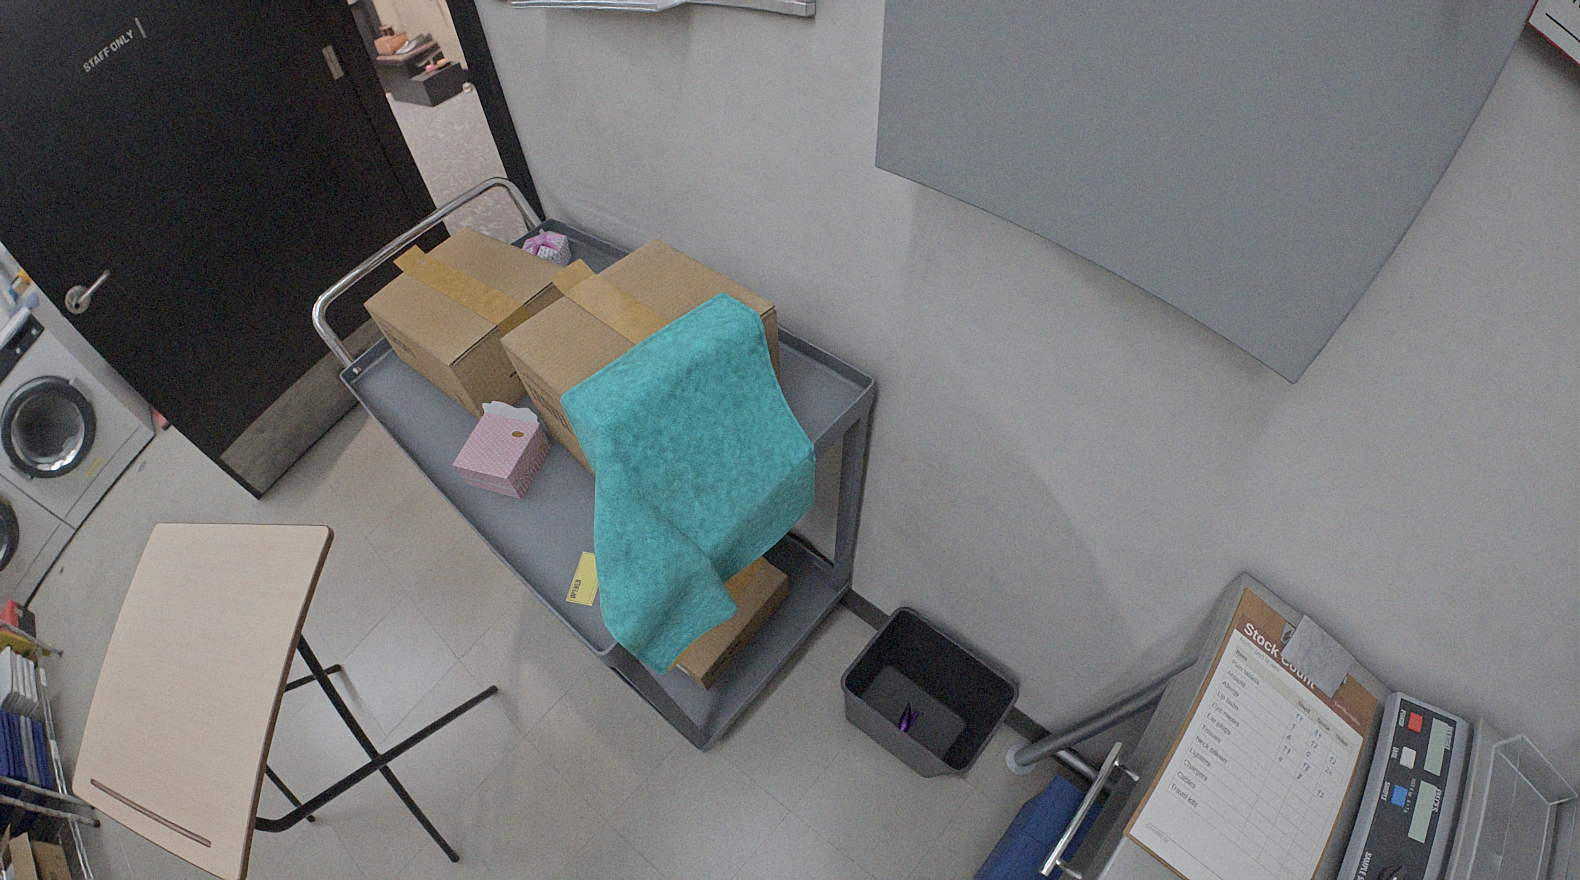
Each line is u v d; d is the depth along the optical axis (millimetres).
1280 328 309
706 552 678
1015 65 303
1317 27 165
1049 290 537
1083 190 344
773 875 1252
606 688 1464
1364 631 502
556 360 615
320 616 1573
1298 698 506
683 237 863
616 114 725
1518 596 320
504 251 816
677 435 622
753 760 1376
